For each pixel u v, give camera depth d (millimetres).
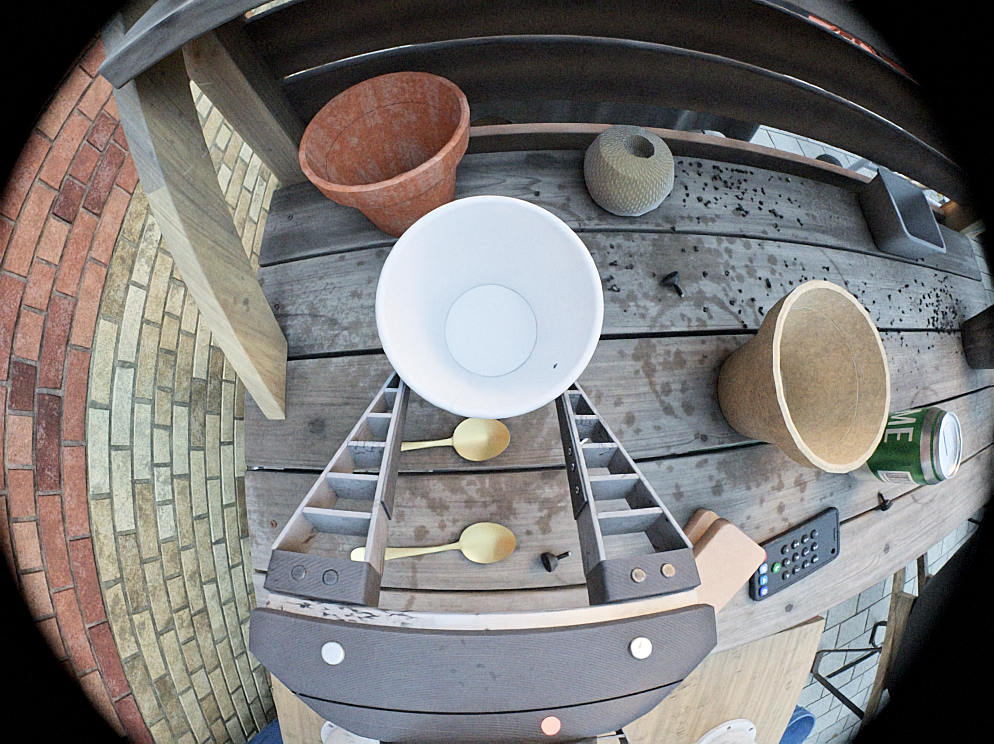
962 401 238
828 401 213
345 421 286
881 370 166
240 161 1088
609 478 112
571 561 258
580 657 66
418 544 267
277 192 334
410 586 261
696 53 224
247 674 856
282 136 265
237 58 174
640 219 302
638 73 253
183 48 140
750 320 280
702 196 304
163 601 638
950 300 263
